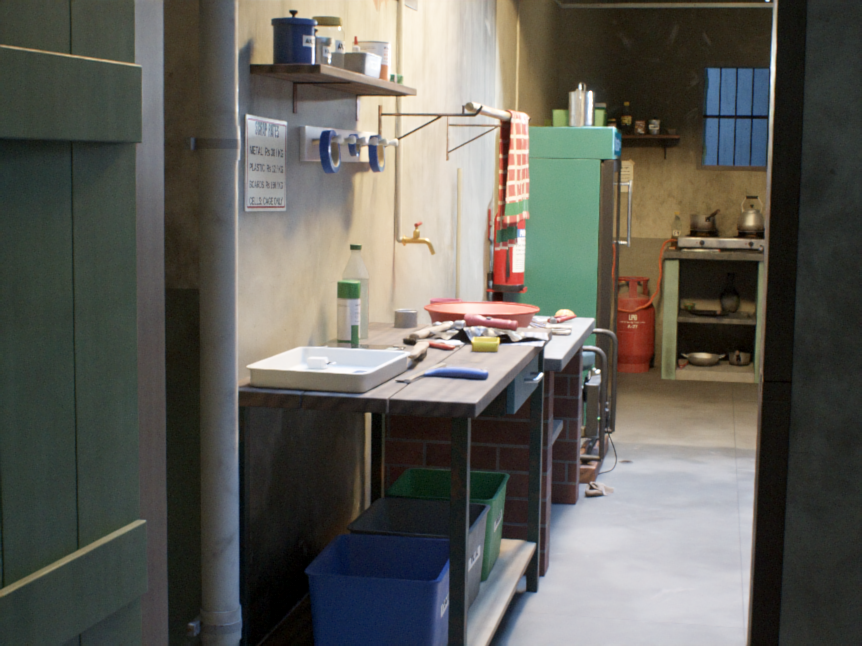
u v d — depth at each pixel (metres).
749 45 8.790
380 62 3.700
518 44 7.167
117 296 1.762
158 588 1.980
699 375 8.562
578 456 5.411
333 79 3.344
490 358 3.561
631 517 5.203
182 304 2.918
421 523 3.782
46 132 1.556
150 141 1.894
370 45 3.837
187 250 2.902
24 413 1.564
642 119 8.981
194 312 2.915
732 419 7.256
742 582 4.398
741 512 5.296
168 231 2.907
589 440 6.300
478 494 4.139
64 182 1.625
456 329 4.128
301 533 3.697
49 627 1.608
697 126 8.910
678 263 8.505
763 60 8.783
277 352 3.436
